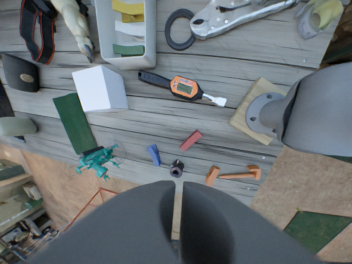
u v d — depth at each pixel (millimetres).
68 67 254
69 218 2489
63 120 314
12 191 2004
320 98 90
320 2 138
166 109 249
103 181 1682
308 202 1181
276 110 143
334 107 81
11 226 2158
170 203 52
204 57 201
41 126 345
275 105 149
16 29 242
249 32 175
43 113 323
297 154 1019
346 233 1245
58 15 215
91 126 304
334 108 81
